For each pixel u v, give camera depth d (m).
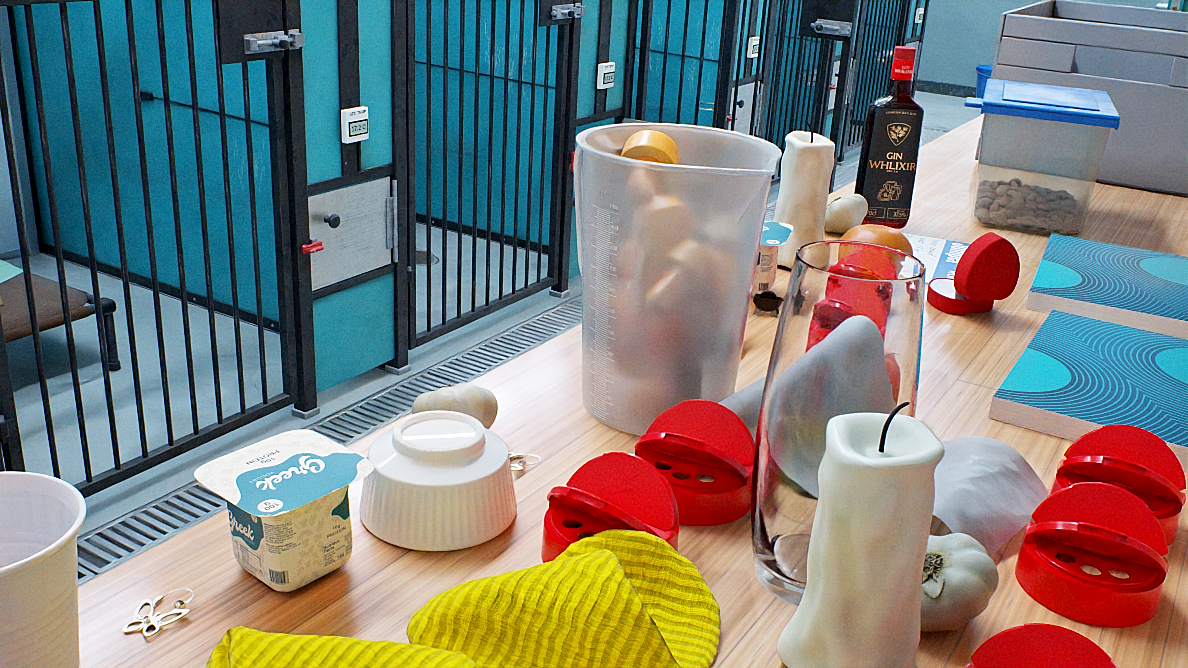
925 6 6.102
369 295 2.718
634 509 0.524
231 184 3.017
